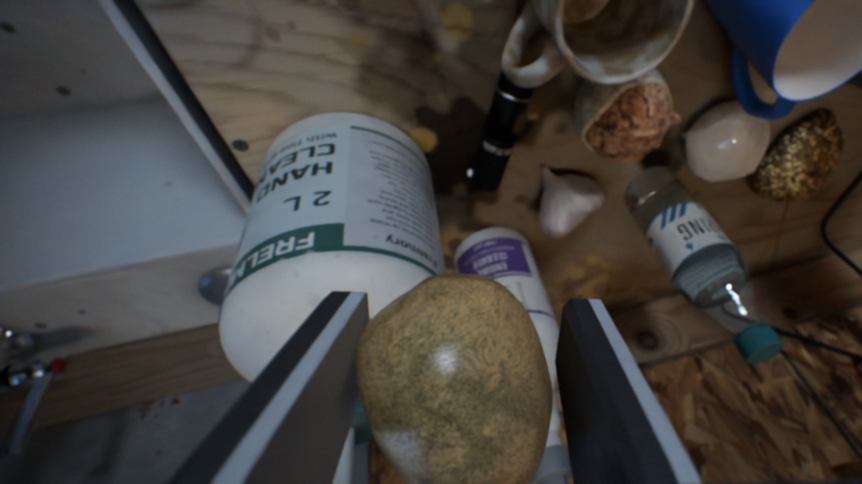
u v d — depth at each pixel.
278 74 0.294
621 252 0.546
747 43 0.287
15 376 0.389
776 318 0.627
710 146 0.394
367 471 0.504
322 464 0.073
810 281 0.674
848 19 0.299
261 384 0.063
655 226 0.412
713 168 0.407
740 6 0.286
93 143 0.524
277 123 0.317
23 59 0.523
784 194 0.494
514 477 0.083
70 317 0.431
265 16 0.269
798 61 0.317
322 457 0.073
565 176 0.406
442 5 0.293
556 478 0.311
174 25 0.260
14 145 0.520
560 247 0.505
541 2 0.249
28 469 0.507
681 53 0.371
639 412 0.065
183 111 0.330
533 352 0.094
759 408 0.557
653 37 0.269
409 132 0.351
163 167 0.496
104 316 0.441
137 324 0.461
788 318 0.627
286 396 0.061
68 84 0.552
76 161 0.502
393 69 0.313
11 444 0.349
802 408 0.556
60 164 0.498
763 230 0.602
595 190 0.403
